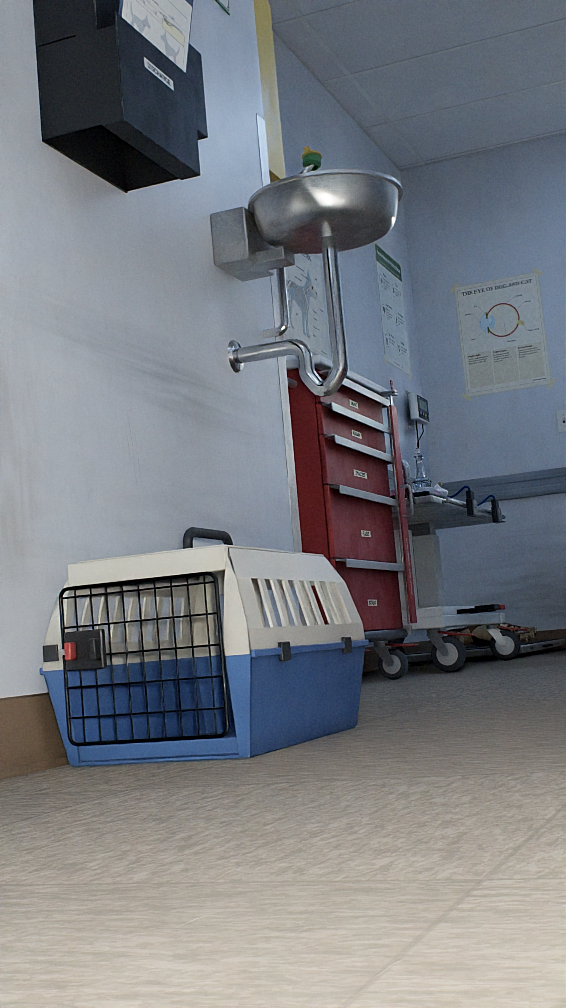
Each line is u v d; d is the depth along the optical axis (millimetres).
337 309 2436
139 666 1950
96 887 782
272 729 1673
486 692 2745
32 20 1939
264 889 729
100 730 1661
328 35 5305
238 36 2769
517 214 6654
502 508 6566
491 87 5951
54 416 1857
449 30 5352
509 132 6514
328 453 3630
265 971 545
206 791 1268
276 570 1781
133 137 1934
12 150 1839
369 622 3790
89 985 547
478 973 513
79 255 1986
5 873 866
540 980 495
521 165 6666
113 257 2093
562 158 6586
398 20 5227
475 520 5113
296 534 2721
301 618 2688
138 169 2155
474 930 587
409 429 6445
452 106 6128
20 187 1847
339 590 1988
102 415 1992
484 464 6619
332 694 1889
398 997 489
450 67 5703
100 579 1710
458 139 6549
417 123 6298
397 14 5176
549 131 6546
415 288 6835
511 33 5420
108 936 640
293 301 5041
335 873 761
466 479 6649
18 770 1648
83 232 2008
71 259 1961
